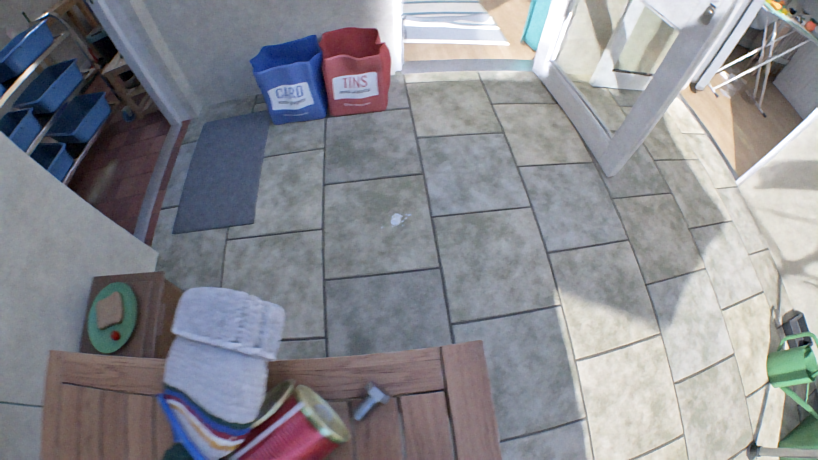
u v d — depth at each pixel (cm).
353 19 143.0
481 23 210.8
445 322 113.2
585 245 126.8
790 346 93.6
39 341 57.1
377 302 116.9
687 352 101.6
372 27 148.8
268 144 154.6
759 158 156.8
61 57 185.0
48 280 64.7
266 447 27.0
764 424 80.2
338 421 35.3
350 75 144.1
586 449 88.6
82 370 36.0
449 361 39.4
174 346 31.8
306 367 39.0
